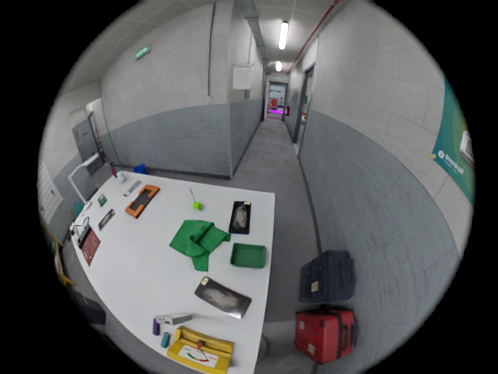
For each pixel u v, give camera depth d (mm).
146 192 497
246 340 134
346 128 836
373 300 235
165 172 1998
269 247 368
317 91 1431
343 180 892
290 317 588
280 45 1517
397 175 346
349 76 609
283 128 4662
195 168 1863
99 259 157
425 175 169
